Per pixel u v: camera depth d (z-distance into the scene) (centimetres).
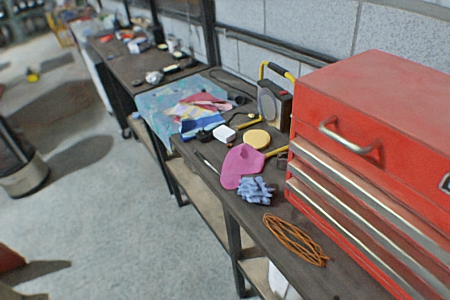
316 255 58.0
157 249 168.0
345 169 47.1
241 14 119.1
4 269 160.6
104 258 166.4
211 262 157.5
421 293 40.3
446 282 35.2
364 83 45.4
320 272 56.4
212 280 149.0
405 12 60.4
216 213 126.9
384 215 40.9
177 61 165.8
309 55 96.6
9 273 161.9
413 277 42.6
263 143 89.7
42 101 372.2
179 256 162.7
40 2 728.7
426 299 39.4
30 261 168.4
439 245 33.8
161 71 149.6
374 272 52.7
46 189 223.0
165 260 161.6
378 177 42.0
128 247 171.2
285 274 58.7
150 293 146.5
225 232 118.4
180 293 145.1
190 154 92.3
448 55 55.9
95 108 328.9
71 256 169.4
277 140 92.9
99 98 350.1
